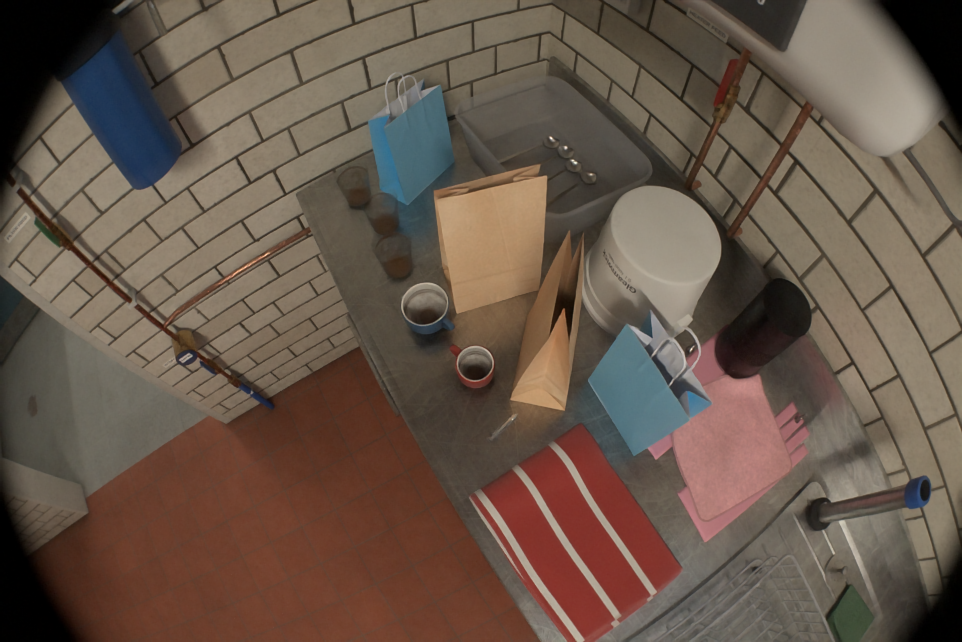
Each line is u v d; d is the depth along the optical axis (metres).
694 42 0.619
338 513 1.550
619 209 0.707
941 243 0.376
